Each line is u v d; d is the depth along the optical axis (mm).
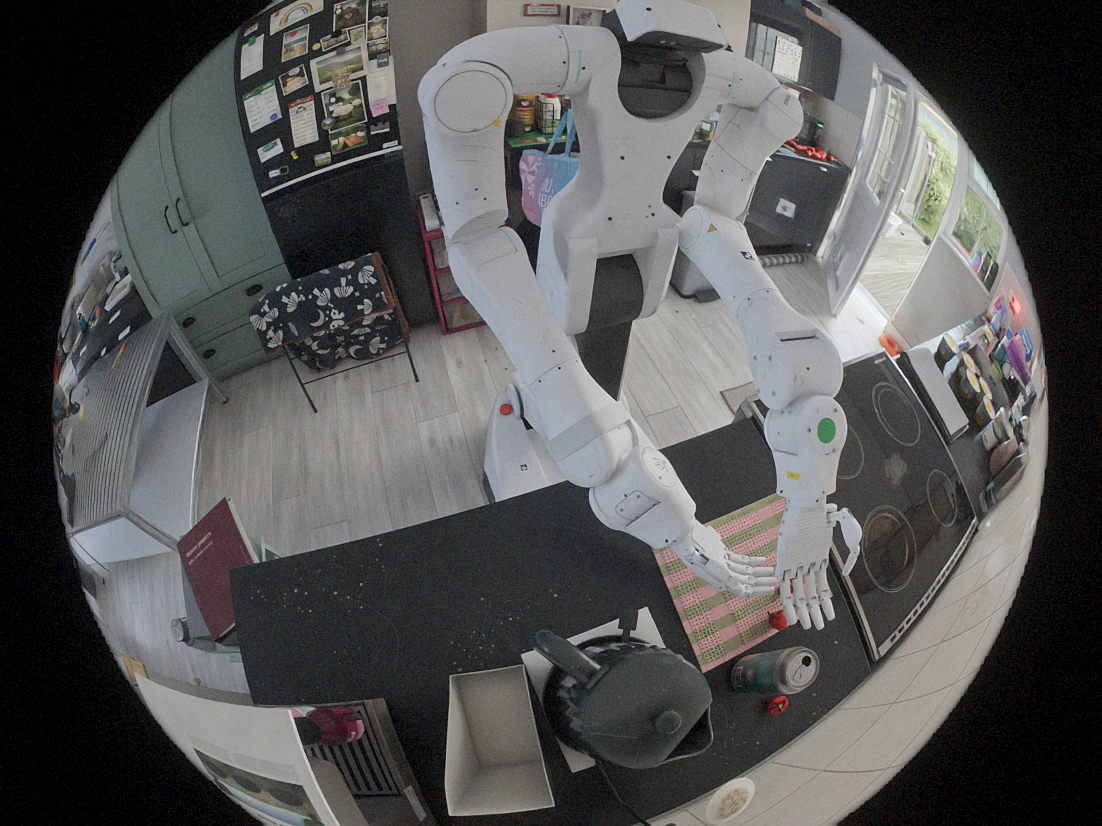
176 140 749
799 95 1763
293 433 1768
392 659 518
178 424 1495
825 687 472
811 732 419
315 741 285
